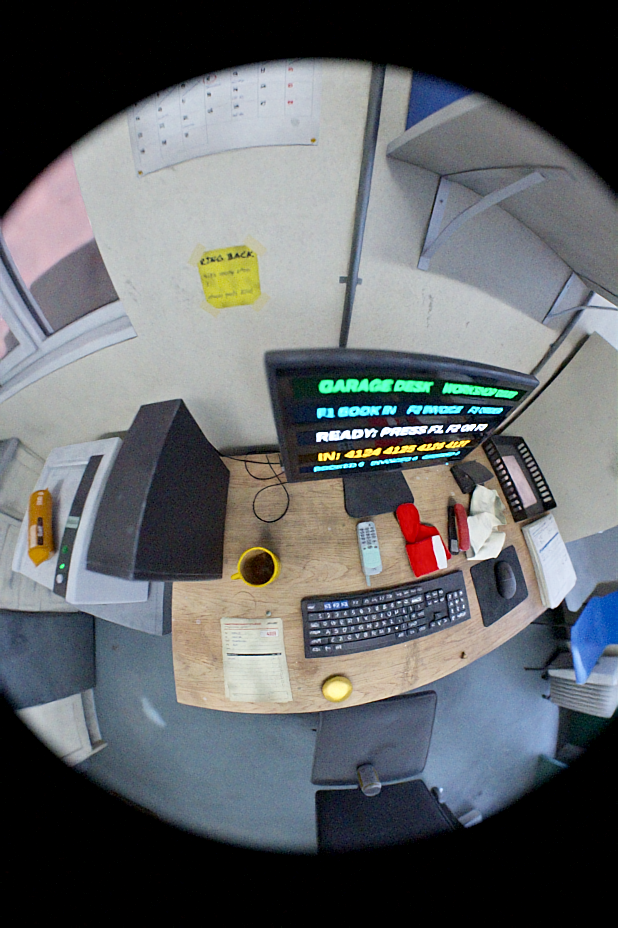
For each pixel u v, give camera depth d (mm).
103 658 531
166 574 217
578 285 192
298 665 313
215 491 436
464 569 433
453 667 292
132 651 628
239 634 339
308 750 449
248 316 352
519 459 648
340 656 328
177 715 468
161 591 378
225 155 93
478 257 237
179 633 317
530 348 415
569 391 428
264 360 184
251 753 404
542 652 612
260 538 467
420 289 320
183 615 343
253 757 388
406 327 402
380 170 131
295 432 287
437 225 199
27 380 247
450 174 105
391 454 390
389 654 328
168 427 267
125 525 182
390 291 329
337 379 214
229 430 661
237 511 500
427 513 522
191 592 377
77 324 301
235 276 276
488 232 186
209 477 411
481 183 94
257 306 336
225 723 504
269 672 297
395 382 227
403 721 343
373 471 450
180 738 374
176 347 373
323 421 275
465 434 363
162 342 351
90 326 328
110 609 314
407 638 337
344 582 422
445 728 469
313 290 323
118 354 335
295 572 430
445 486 570
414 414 286
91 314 303
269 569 424
